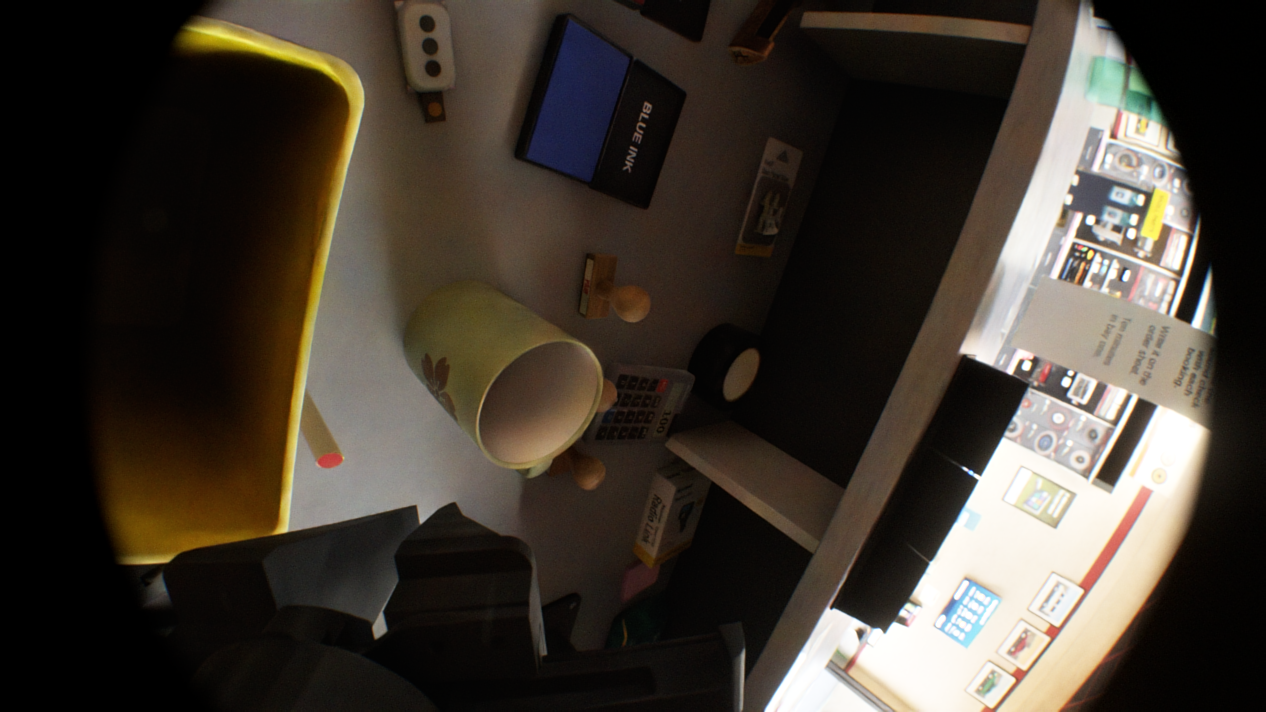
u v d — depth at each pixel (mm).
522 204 385
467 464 455
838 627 682
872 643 7313
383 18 267
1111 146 4820
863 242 646
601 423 546
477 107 330
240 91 190
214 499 189
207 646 86
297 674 70
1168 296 4535
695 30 423
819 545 510
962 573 6438
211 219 231
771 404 747
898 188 612
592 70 362
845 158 649
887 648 7165
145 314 240
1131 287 4817
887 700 6987
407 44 273
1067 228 5017
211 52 137
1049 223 550
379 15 265
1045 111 353
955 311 414
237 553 98
